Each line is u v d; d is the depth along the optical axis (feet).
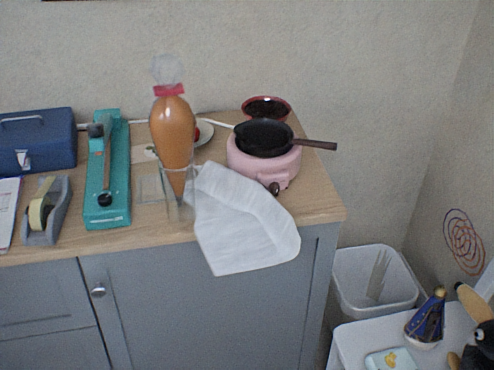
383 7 3.913
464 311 3.905
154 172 3.449
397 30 4.071
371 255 5.378
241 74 4.029
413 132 4.826
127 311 3.366
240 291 3.486
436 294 3.305
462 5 4.049
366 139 4.756
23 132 3.370
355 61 4.176
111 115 3.446
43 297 3.104
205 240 2.979
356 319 4.771
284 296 3.634
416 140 4.902
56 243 2.885
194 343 3.779
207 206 3.057
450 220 4.853
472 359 3.146
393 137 4.813
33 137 3.323
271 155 3.193
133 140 3.767
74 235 2.940
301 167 3.525
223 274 3.161
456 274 4.860
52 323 3.257
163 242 2.970
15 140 3.290
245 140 3.461
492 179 4.151
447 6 4.026
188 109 2.546
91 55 3.668
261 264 3.105
